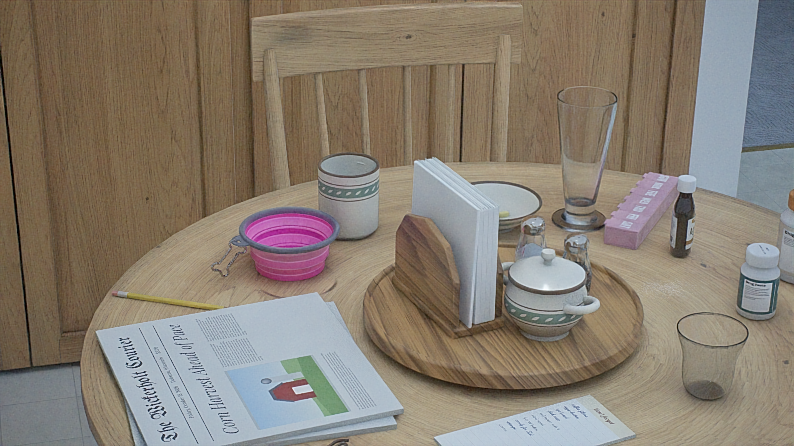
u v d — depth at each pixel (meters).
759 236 2.158
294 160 3.199
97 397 1.763
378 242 2.128
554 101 3.290
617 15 3.244
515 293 1.812
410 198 2.259
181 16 3.008
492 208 1.786
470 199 1.800
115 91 3.036
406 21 2.463
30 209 3.091
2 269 3.129
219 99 3.095
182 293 1.989
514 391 1.785
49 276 3.161
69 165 3.075
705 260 2.090
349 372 1.792
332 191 2.100
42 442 3.022
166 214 3.172
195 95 3.089
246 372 1.789
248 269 2.051
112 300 1.970
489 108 3.257
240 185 3.208
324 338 1.861
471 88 3.226
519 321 1.817
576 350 1.815
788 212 2.014
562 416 1.731
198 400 1.734
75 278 3.180
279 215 2.092
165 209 3.167
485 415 1.738
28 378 3.234
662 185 2.243
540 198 2.173
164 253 2.091
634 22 3.266
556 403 1.763
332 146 3.203
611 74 3.298
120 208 3.141
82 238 3.147
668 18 3.298
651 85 3.331
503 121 2.523
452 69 2.513
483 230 1.791
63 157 3.065
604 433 1.701
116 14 2.973
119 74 3.024
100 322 1.919
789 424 1.729
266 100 2.435
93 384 1.788
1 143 3.019
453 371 1.767
